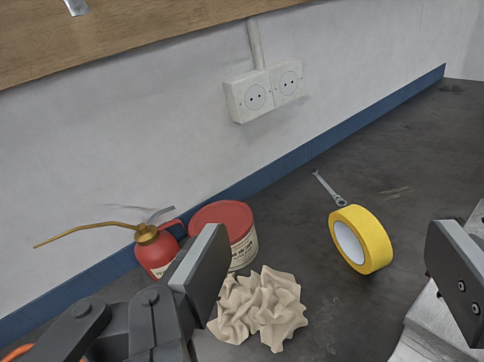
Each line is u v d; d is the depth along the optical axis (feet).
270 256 1.601
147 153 1.483
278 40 1.682
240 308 1.216
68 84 1.134
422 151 2.152
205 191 1.839
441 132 2.324
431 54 2.971
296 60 1.687
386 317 1.186
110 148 1.353
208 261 0.302
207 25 1.251
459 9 2.960
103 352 0.229
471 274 0.216
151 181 1.567
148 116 1.402
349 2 1.902
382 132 2.516
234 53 1.543
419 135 2.353
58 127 1.178
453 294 0.248
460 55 3.486
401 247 1.469
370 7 2.055
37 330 1.463
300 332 1.211
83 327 0.214
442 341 0.639
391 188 1.872
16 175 1.152
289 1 1.456
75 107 1.186
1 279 1.279
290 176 2.224
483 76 4.448
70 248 1.436
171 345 0.174
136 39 1.102
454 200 1.664
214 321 1.304
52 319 1.509
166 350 0.170
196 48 1.401
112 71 1.215
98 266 1.561
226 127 1.725
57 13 0.913
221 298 1.319
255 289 1.362
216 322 1.301
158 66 1.327
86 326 0.215
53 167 1.230
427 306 0.703
